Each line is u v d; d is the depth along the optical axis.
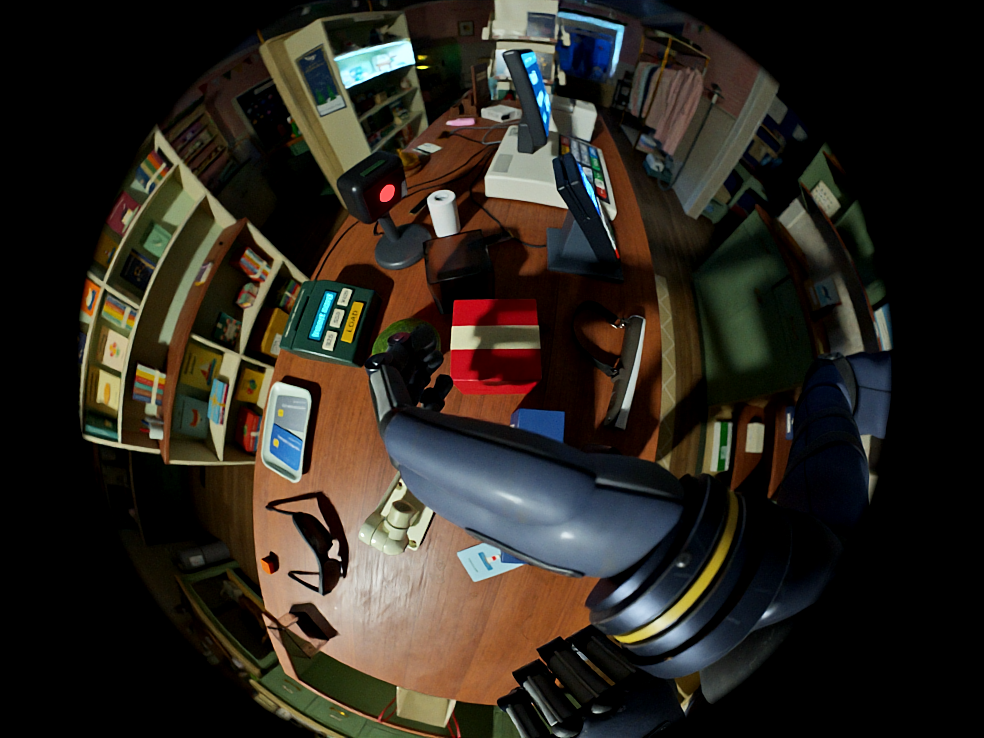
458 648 0.195
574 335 0.298
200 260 0.589
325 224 1.694
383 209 0.264
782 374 0.503
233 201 1.264
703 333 1.155
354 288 0.308
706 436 0.997
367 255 0.377
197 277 0.538
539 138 0.269
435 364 0.163
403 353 0.110
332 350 0.283
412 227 0.364
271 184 1.821
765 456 0.656
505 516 0.053
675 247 1.466
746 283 0.750
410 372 0.133
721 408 0.977
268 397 0.314
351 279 0.364
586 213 0.232
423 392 0.169
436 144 0.491
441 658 0.186
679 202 1.655
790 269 0.403
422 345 0.123
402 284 0.353
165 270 0.366
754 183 0.839
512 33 0.321
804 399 0.076
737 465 0.697
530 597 0.224
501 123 0.527
